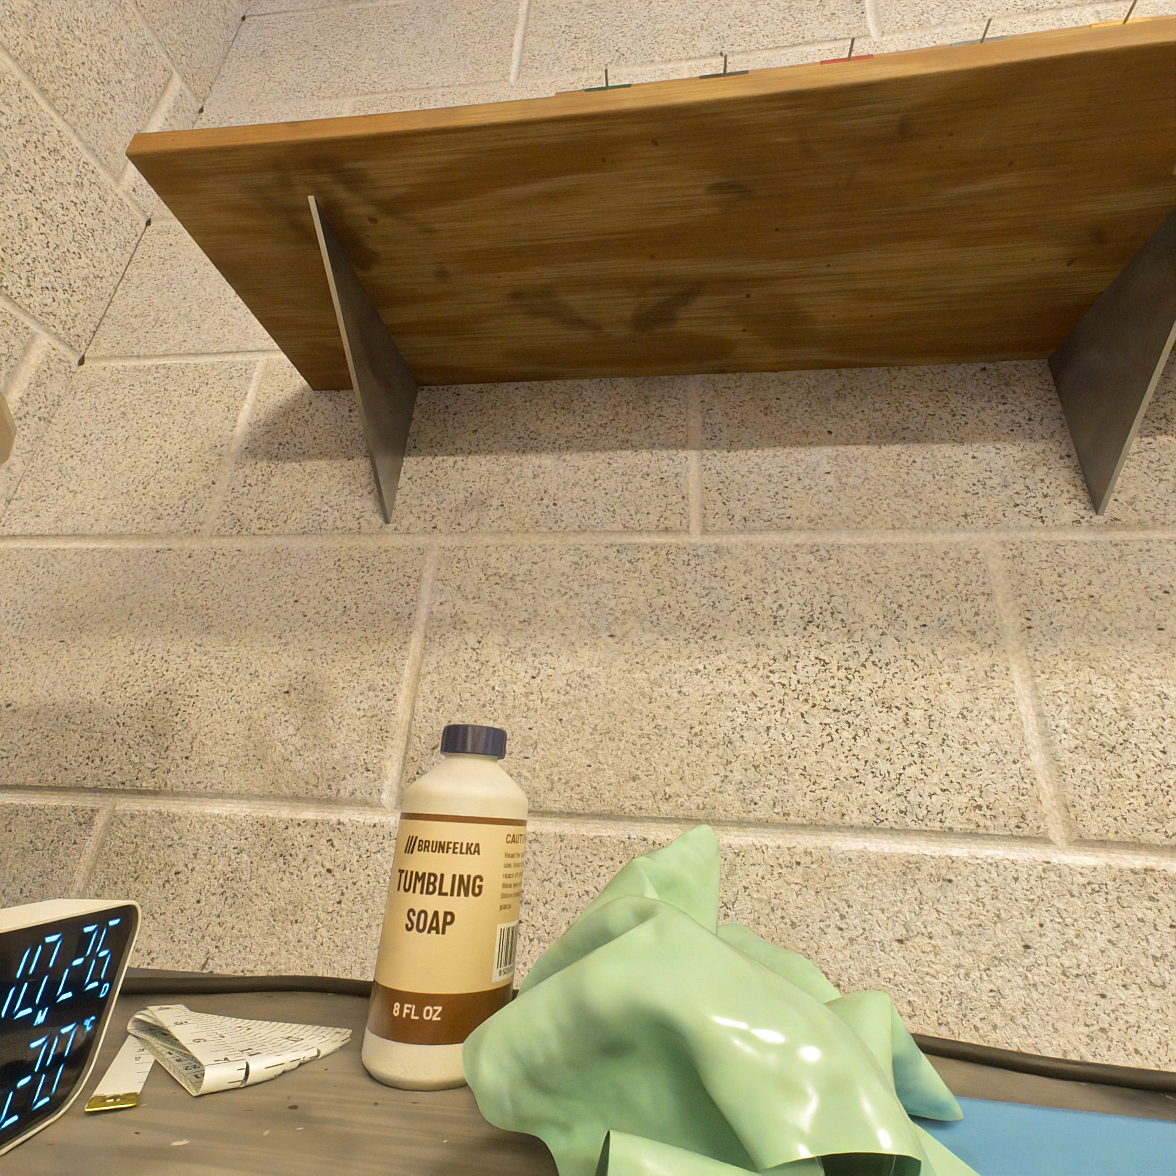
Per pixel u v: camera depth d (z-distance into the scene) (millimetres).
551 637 414
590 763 377
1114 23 554
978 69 291
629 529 440
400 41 749
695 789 364
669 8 706
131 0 650
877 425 451
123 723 426
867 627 390
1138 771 340
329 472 495
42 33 557
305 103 724
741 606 406
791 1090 124
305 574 458
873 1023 182
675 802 362
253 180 357
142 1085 204
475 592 435
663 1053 146
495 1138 181
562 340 461
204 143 344
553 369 491
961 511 415
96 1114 187
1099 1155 196
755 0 691
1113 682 360
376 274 413
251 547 474
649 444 468
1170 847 325
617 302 425
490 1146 177
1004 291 401
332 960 350
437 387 517
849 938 324
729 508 438
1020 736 354
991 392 451
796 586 407
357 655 426
